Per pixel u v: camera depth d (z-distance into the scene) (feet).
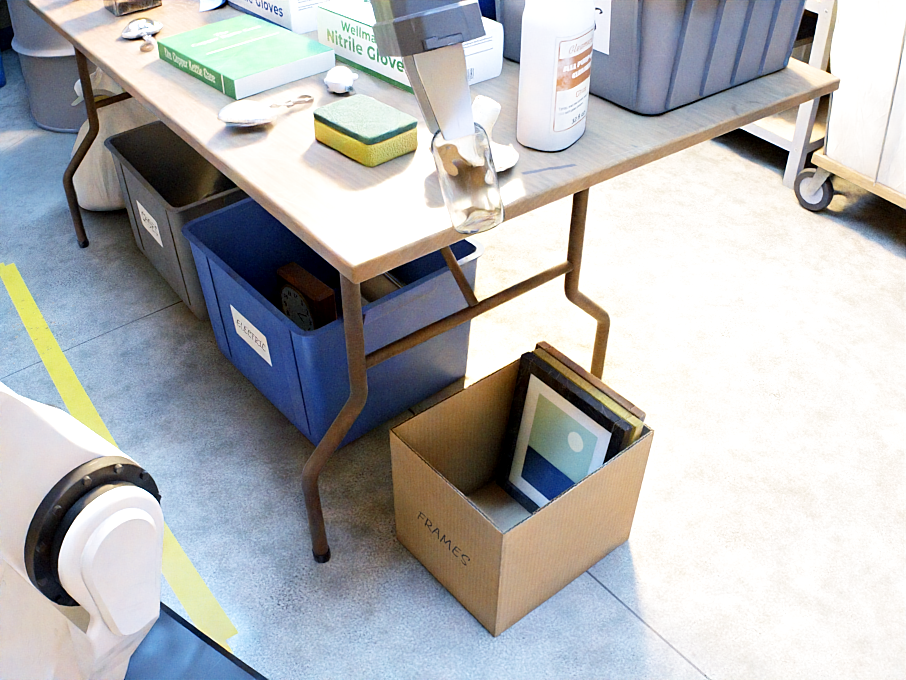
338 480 4.908
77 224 6.656
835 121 6.744
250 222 5.536
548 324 6.080
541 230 7.060
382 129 2.616
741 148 8.424
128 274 6.498
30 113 8.963
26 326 5.959
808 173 7.300
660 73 2.861
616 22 2.848
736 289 6.467
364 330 4.677
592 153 2.743
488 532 3.670
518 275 6.546
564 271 4.513
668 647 4.061
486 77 3.204
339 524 4.655
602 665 3.986
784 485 4.904
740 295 6.406
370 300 5.473
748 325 6.115
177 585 4.281
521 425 4.582
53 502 2.053
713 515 4.731
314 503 4.143
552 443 4.425
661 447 5.152
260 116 2.795
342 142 2.672
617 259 6.748
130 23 3.655
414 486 4.088
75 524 2.063
